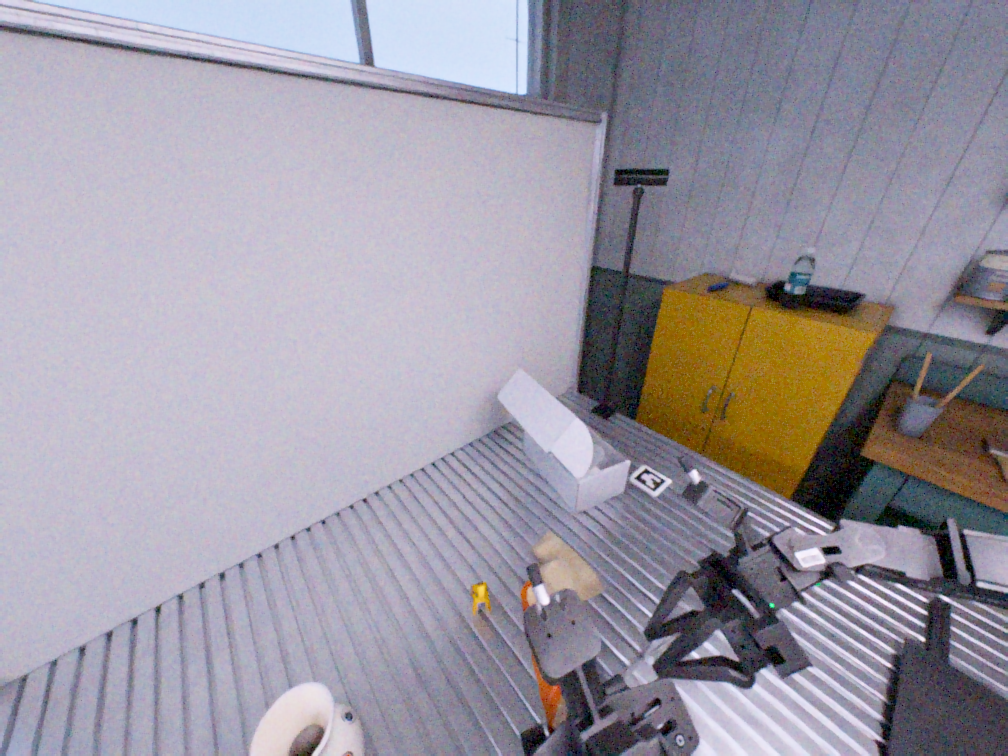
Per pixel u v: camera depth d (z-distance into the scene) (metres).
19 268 0.410
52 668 0.563
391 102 0.595
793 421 1.288
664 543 0.756
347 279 0.651
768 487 1.427
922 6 1.053
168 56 0.425
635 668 0.549
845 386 1.145
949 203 1.125
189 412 0.566
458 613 0.639
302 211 0.568
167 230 0.477
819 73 1.250
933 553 0.287
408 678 0.546
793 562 0.316
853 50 1.177
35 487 0.483
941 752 0.458
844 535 0.312
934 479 0.925
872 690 0.534
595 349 2.410
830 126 1.269
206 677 0.547
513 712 0.511
